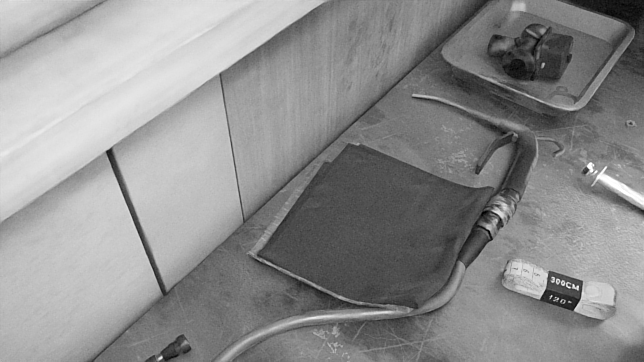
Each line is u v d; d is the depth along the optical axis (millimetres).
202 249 542
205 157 478
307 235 558
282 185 620
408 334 497
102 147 191
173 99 207
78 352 468
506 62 726
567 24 816
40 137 169
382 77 699
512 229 575
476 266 545
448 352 486
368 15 597
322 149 658
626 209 593
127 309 495
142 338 494
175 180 460
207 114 453
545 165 635
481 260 549
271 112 534
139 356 483
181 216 490
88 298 446
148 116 201
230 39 217
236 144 512
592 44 788
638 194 587
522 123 682
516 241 565
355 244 551
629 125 675
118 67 202
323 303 518
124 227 441
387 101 709
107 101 183
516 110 698
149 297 514
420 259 538
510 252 556
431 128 676
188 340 493
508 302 519
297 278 529
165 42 212
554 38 712
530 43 725
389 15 636
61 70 201
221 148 490
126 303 490
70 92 192
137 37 214
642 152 649
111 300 471
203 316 508
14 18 194
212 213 527
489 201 574
